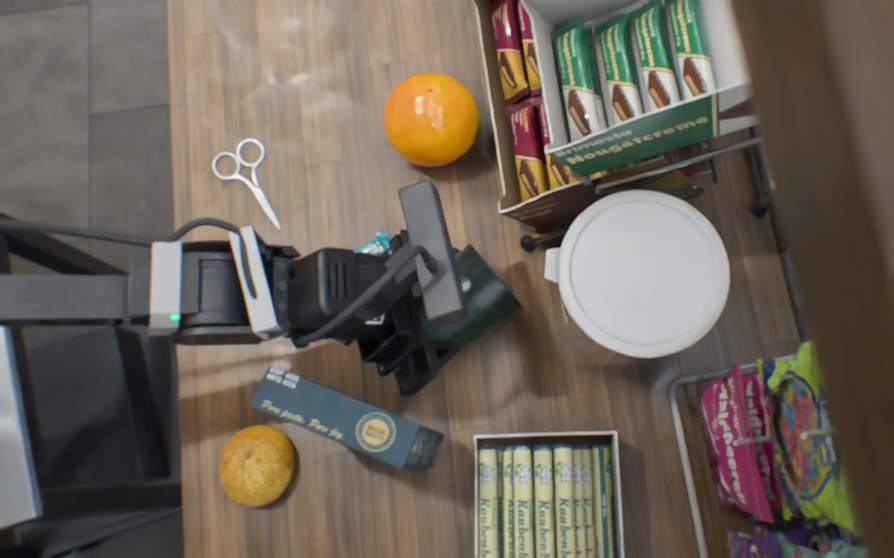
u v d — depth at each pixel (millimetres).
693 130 673
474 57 968
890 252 99
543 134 847
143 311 622
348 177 928
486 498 782
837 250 112
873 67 105
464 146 873
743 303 882
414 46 973
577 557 765
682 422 848
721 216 909
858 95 104
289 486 837
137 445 1413
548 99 706
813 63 111
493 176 926
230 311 648
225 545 822
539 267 896
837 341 117
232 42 977
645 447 842
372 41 975
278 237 910
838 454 123
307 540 822
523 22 883
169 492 1315
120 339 1479
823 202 115
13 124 1931
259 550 820
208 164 934
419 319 754
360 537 822
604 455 803
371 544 820
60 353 1459
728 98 620
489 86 865
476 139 939
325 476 839
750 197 915
